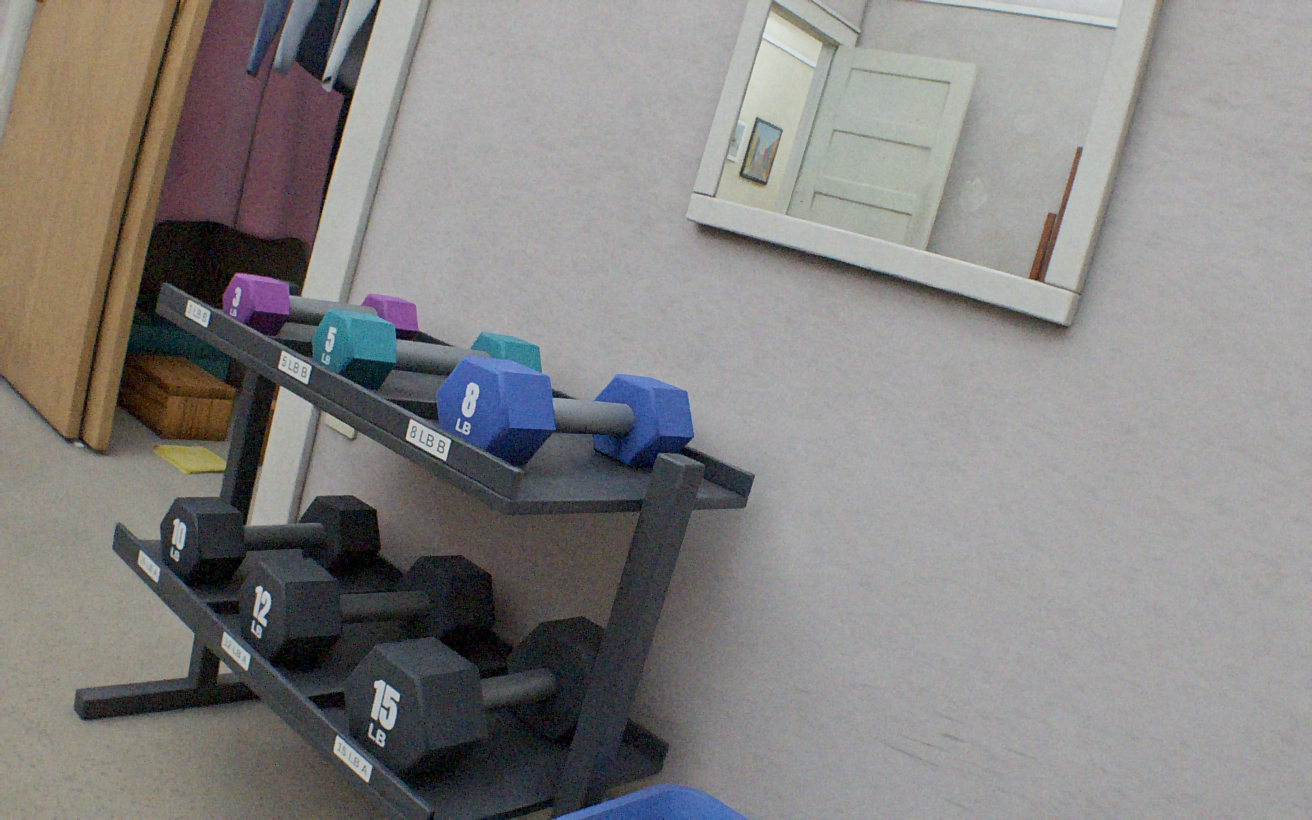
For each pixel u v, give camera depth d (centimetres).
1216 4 78.1
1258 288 75.9
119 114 204.2
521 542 121.5
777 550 101.0
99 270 204.9
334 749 87.1
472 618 112.7
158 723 124.0
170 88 198.5
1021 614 86.2
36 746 109.9
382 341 96.8
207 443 242.2
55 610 142.1
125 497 193.2
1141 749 79.2
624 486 89.6
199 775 116.4
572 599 116.3
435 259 133.5
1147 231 81.4
